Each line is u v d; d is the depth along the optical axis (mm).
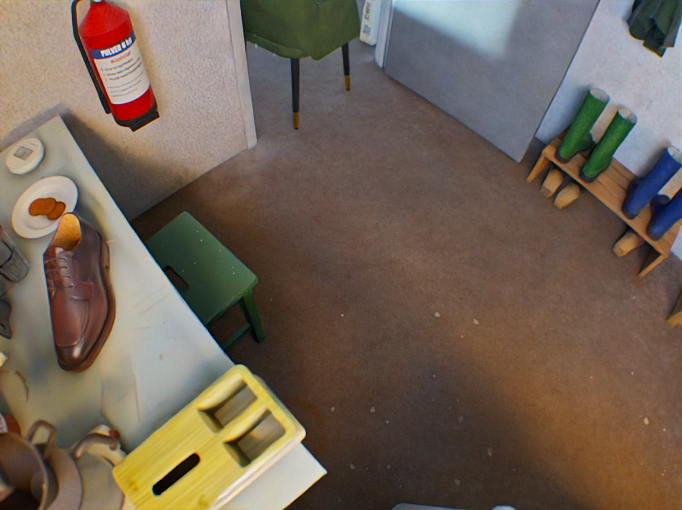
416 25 1912
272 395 658
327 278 1642
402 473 1292
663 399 1412
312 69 2293
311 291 1611
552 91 1607
